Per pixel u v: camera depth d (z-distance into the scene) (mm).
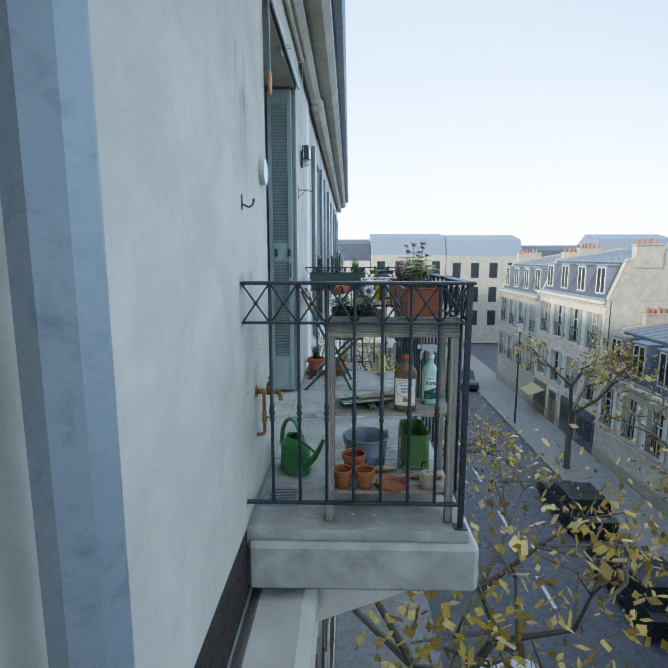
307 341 4894
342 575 1993
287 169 3744
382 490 2068
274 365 3984
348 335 1933
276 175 3763
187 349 1261
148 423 1018
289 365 3986
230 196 1709
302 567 1993
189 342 1277
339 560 1983
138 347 968
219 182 1564
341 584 2000
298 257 3995
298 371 1922
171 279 1146
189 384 1278
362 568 1986
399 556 1973
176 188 1176
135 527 958
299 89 4016
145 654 1008
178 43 1185
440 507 2169
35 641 653
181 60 1207
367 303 1873
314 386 4191
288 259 3854
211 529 1490
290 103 3678
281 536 2007
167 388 1124
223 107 1609
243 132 1913
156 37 1051
